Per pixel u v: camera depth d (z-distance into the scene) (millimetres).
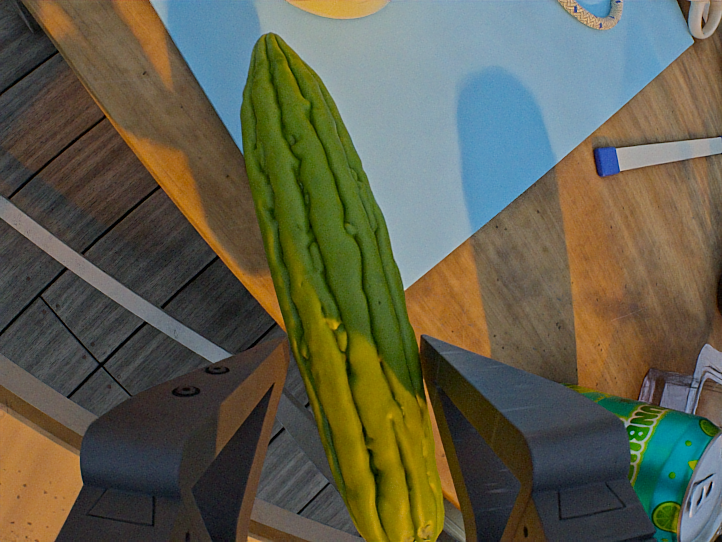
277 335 981
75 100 786
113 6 157
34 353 759
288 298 126
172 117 171
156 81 167
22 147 742
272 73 136
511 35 245
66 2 148
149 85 166
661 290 319
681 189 335
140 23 163
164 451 66
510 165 243
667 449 165
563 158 265
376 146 207
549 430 71
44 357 768
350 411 120
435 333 225
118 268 837
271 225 126
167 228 879
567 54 266
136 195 850
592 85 277
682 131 340
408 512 123
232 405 91
